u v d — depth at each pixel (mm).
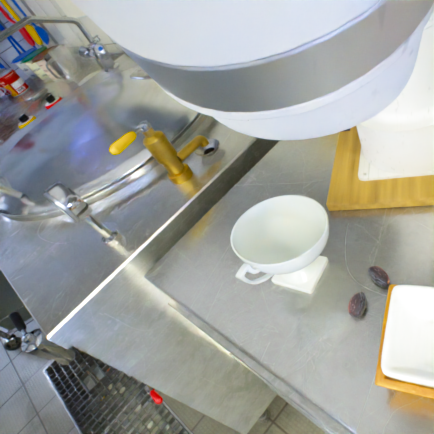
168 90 93
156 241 605
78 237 684
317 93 80
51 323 552
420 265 385
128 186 739
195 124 791
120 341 633
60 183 538
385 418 307
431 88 384
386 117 423
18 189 854
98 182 740
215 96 81
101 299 573
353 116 120
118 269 578
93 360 1627
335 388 338
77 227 710
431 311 323
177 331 715
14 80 1897
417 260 390
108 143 807
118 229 650
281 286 436
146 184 716
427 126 392
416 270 383
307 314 398
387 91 114
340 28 63
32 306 598
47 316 567
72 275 612
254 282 360
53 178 809
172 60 70
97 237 659
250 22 57
